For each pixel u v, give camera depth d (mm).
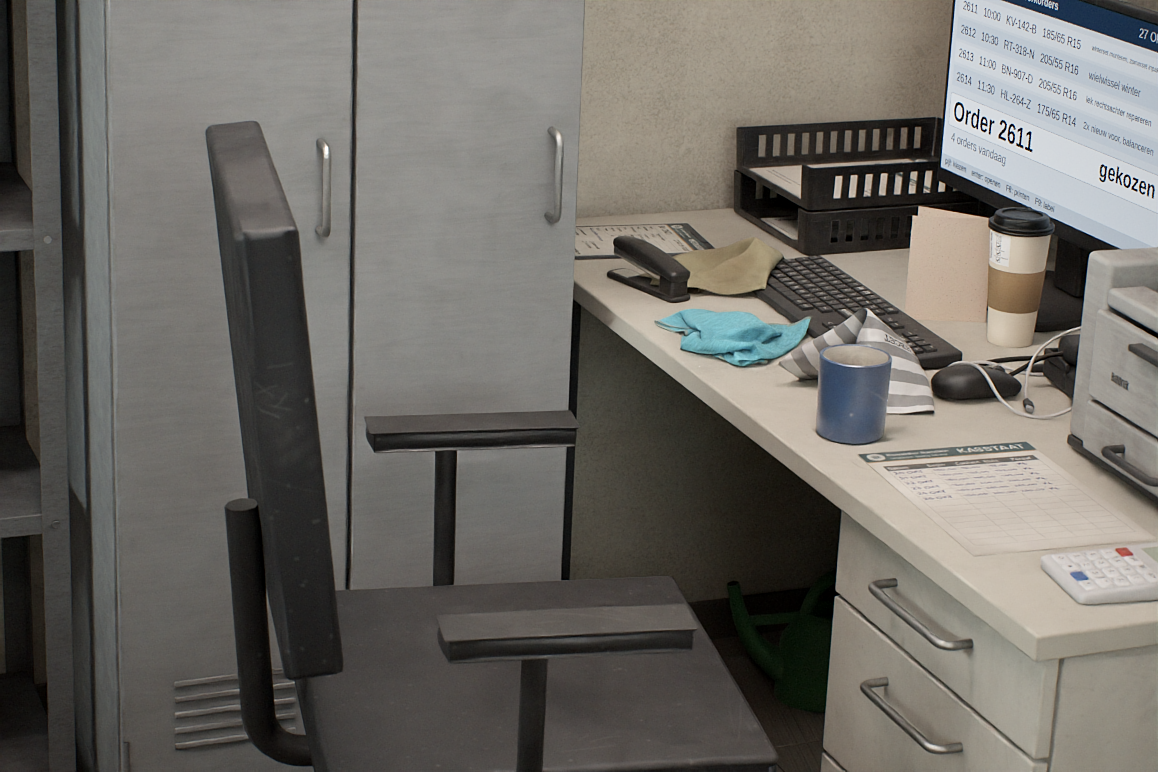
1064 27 3275
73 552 3433
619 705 2690
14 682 3641
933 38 3922
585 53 3713
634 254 3391
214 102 3000
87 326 3193
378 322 3168
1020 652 2461
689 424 3980
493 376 3252
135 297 3041
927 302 3314
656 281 3407
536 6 3112
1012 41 3388
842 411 2844
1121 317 2783
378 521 3257
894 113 3938
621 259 3535
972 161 3507
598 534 3982
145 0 2931
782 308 3307
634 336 3244
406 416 2976
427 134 3113
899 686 2701
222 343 3100
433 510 3281
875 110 3924
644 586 2993
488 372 3247
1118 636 2416
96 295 3119
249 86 3010
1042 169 3352
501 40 3109
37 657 3696
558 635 2412
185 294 3063
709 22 3772
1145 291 2755
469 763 2551
